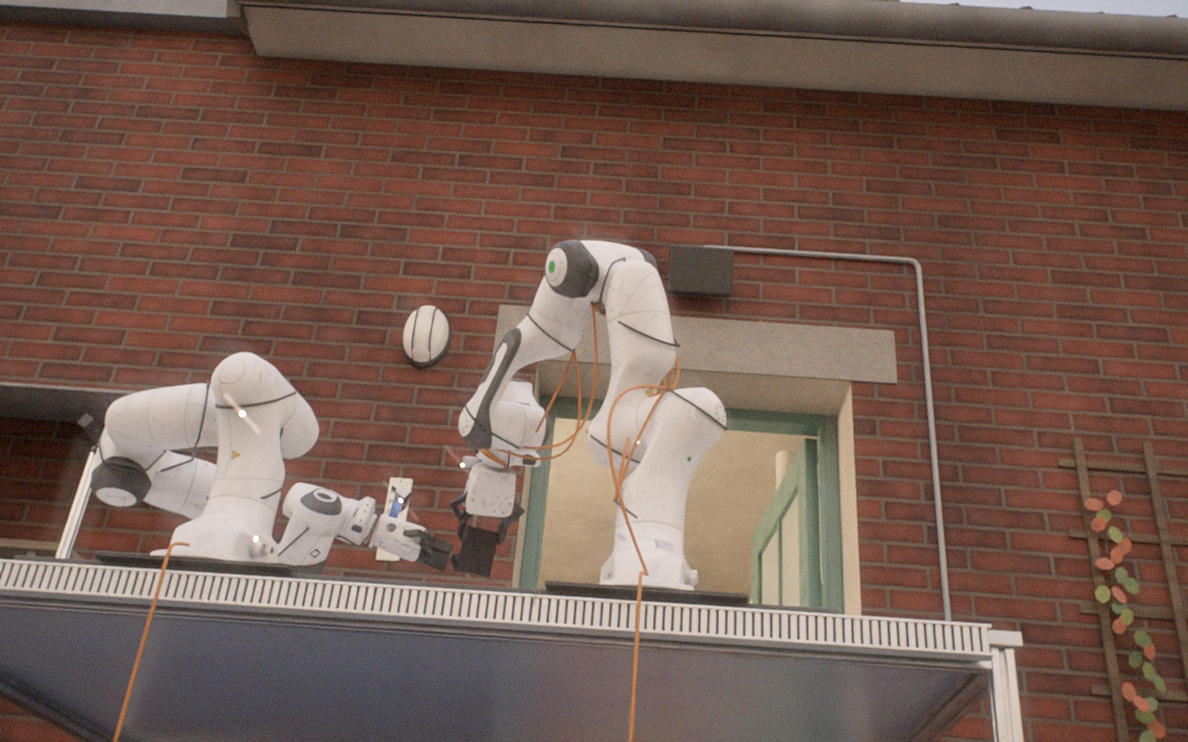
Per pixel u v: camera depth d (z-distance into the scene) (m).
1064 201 3.780
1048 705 2.942
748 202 3.771
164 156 3.860
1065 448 3.317
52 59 4.086
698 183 3.811
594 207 3.758
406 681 2.016
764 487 5.301
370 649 1.855
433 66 4.077
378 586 1.622
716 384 3.506
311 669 1.995
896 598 3.085
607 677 1.892
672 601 1.645
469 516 2.365
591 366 3.470
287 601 1.618
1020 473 3.276
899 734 2.076
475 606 1.604
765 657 1.619
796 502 3.767
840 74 3.962
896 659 1.592
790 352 3.471
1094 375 3.442
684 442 1.834
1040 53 3.811
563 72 4.055
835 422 3.603
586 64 4.013
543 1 3.744
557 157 3.866
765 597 4.116
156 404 1.955
